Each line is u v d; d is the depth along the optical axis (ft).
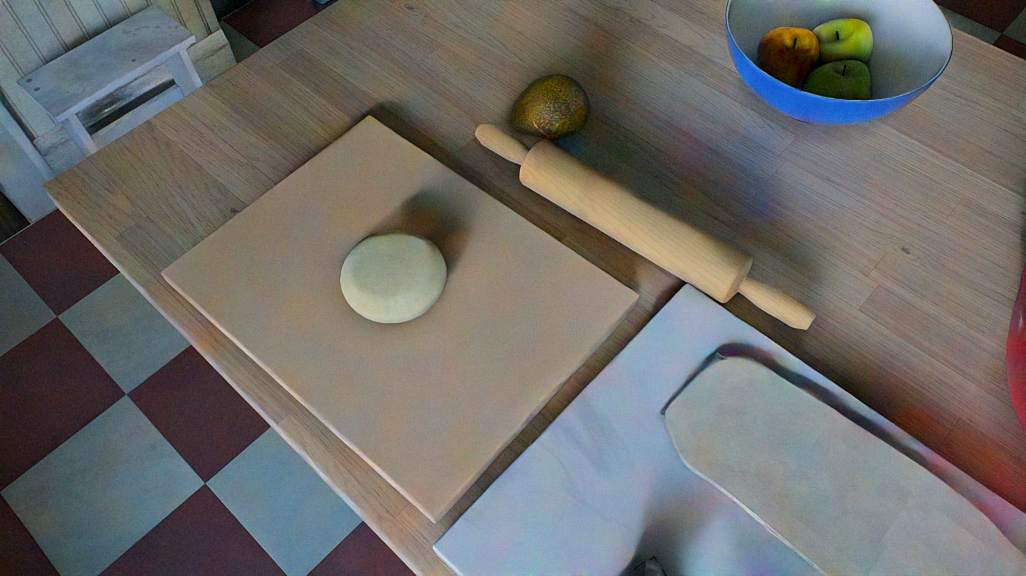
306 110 3.235
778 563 2.155
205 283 2.707
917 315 2.647
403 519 2.309
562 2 3.576
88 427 5.751
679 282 2.739
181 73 6.497
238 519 5.359
